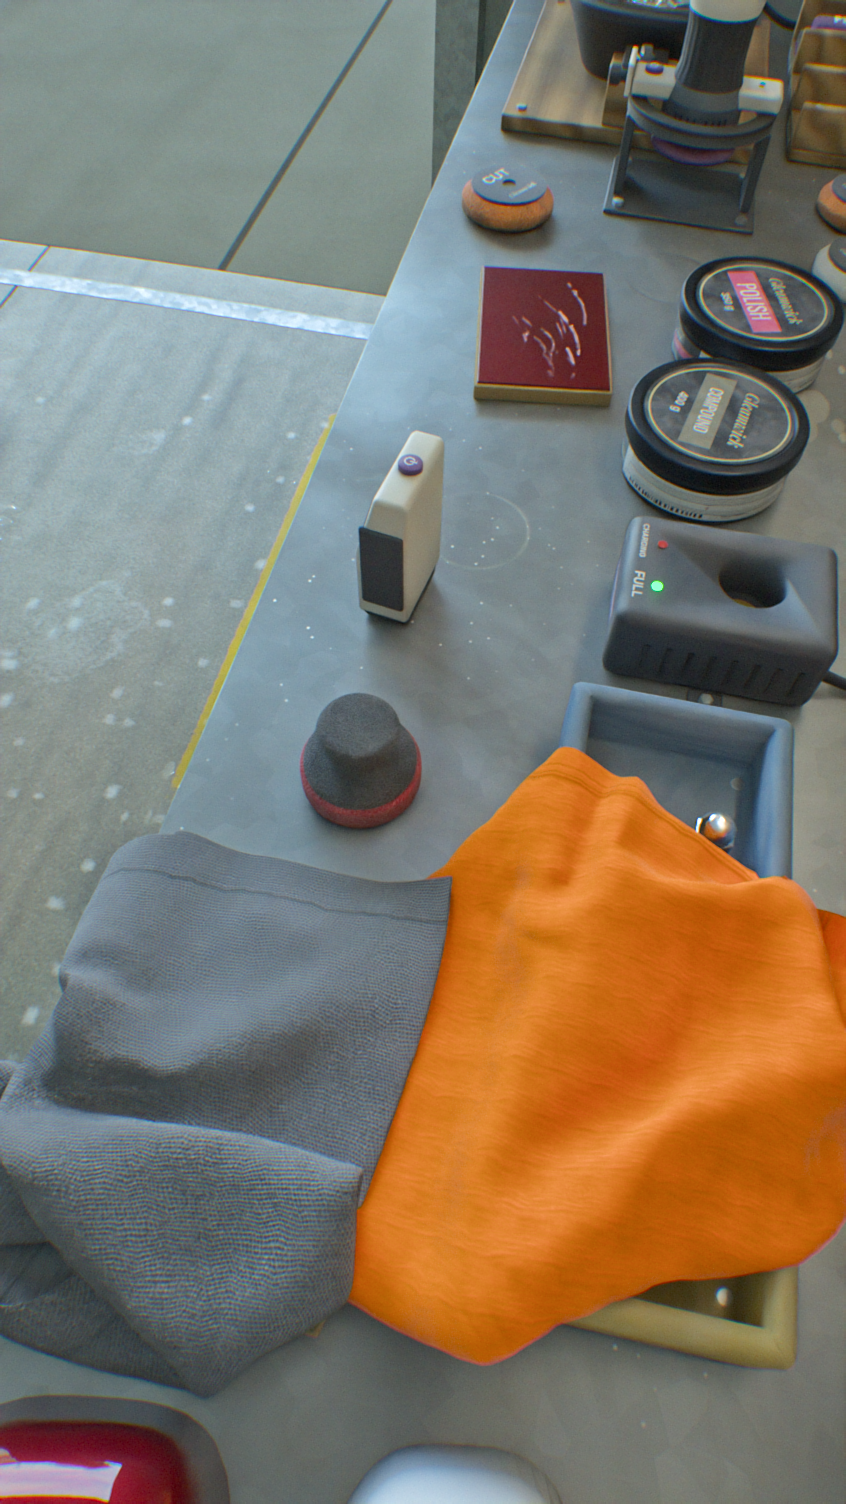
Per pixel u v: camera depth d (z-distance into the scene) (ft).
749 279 2.319
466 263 2.587
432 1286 1.133
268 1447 1.166
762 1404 1.205
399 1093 1.333
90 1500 1.030
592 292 2.450
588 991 1.272
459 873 1.525
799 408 2.052
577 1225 1.107
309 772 1.603
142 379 6.832
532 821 1.486
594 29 2.863
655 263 2.614
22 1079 1.287
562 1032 1.253
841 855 1.637
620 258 2.622
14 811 4.908
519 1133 1.195
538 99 3.023
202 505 6.159
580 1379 1.214
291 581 1.944
